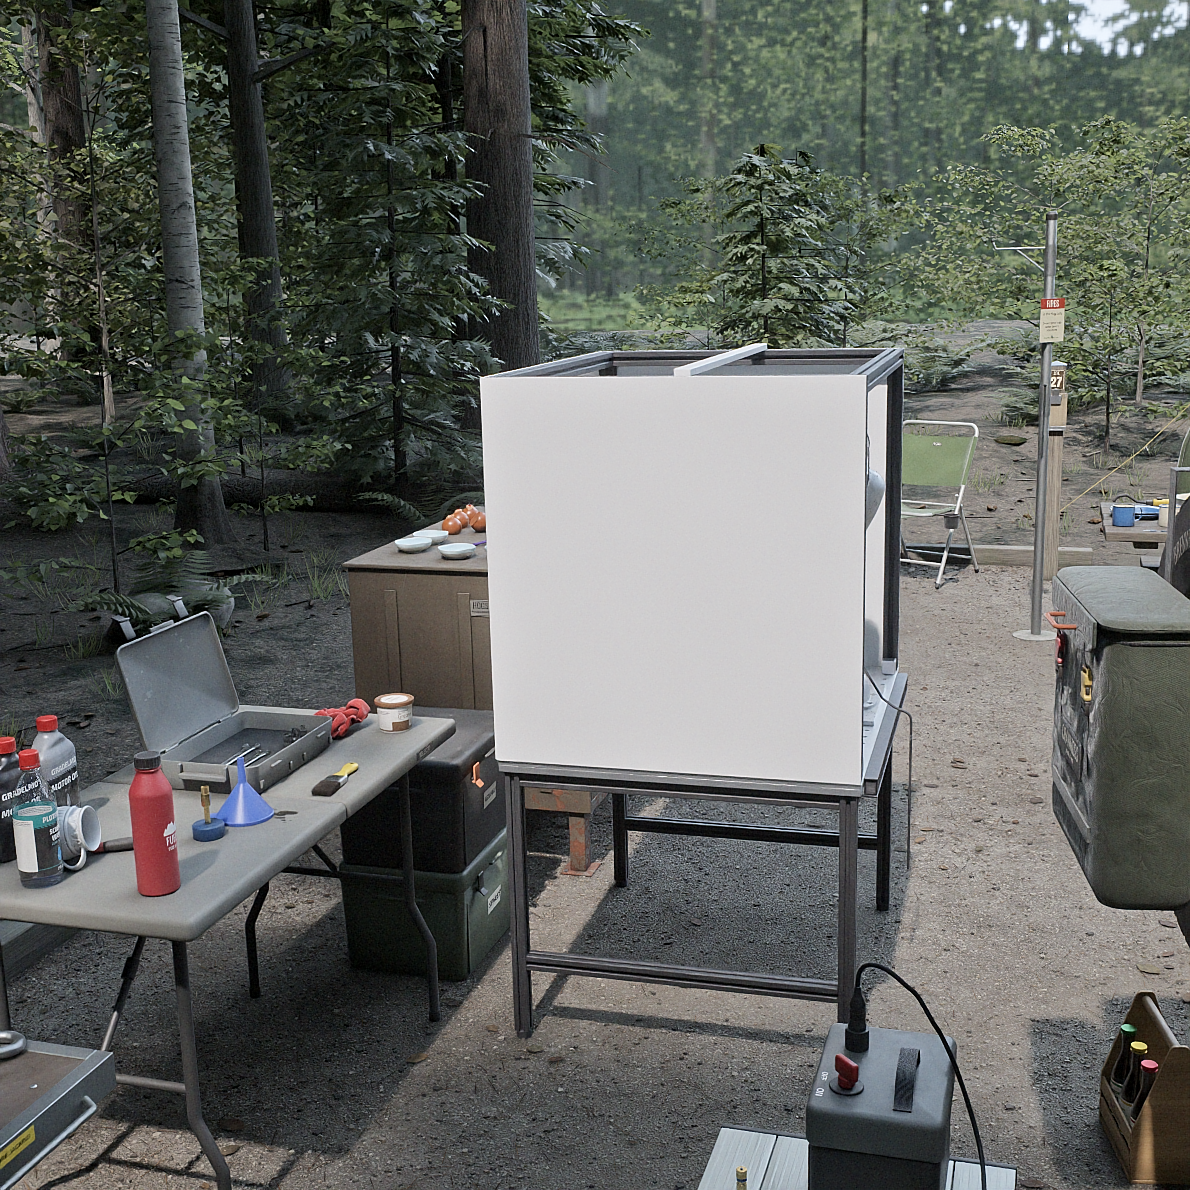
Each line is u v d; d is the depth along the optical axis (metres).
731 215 11.777
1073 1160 3.068
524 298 12.066
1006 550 9.000
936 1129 1.988
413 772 3.807
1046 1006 3.701
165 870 2.630
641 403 3.180
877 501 3.593
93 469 7.557
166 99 8.746
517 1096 3.361
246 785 2.995
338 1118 3.292
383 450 10.554
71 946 4.181
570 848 4.588
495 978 3.925
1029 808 5.034
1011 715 6.063
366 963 3.983
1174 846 2.215
